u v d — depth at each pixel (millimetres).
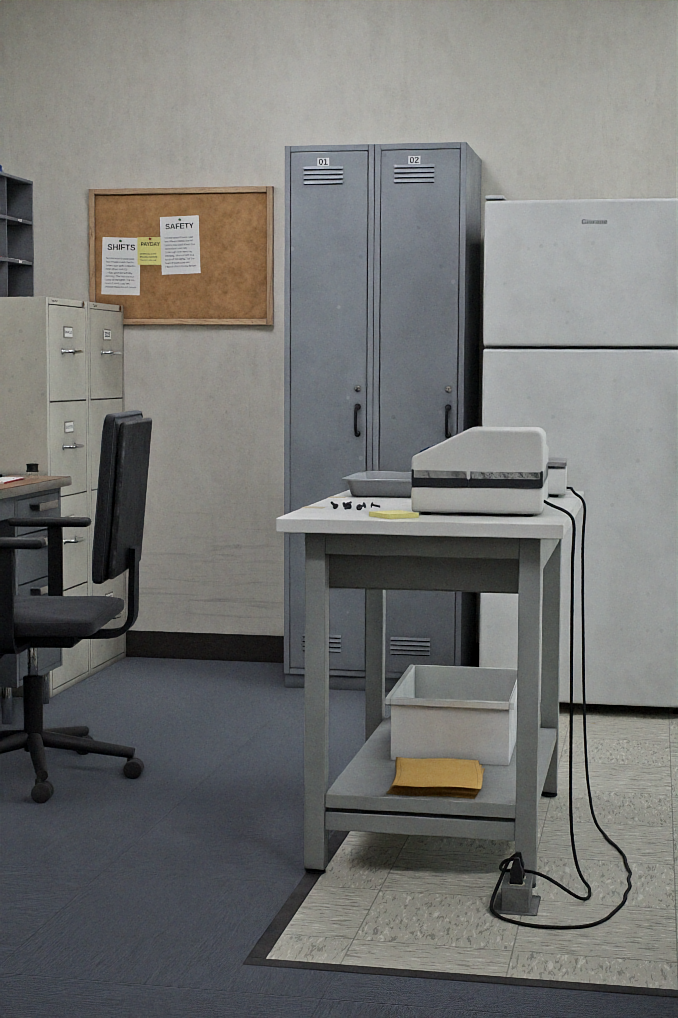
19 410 5339
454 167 5333
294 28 5861
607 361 5050
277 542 6034
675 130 5637
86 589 5727
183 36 5942
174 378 6057
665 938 3149
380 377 5438
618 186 5690
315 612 3482
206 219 5968
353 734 4890
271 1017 2757
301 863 3615
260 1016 2761
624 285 5021
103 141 6033
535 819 3429
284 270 5472
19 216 6071
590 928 3203
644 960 3031
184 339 6037
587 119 5691
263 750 4680
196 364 6036
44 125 6071
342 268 5432
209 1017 2756
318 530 3404
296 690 5553
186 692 5510
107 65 6005
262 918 3253
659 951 3078
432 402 5412
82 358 5637
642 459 5055
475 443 3466
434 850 3717
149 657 6165
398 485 3962
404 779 3530
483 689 4183
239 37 5902
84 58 6020
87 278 6089
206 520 6080
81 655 5691
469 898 3381
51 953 3053
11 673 4960
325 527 3401
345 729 4957
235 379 6013
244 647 6090
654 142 5654
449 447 3475
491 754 3774
